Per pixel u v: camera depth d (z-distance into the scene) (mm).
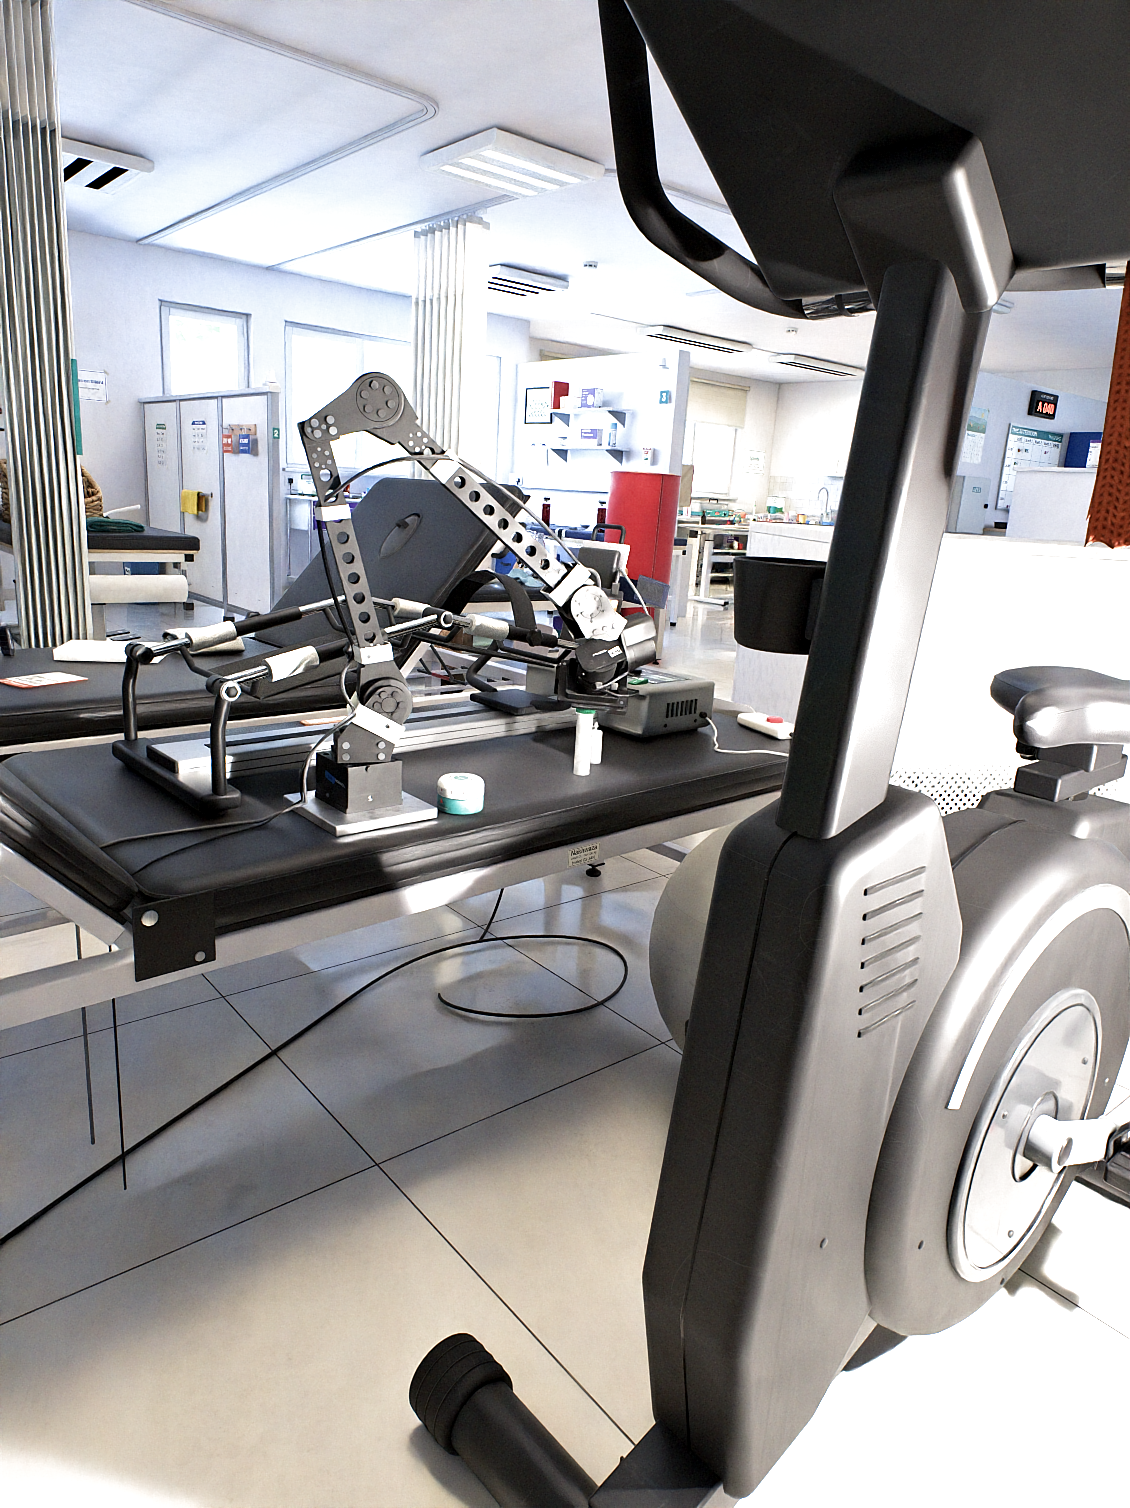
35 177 3298
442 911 2353
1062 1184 1233
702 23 687
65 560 3611
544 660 1867
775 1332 845
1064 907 996
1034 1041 1007
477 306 5598
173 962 1133
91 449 7107
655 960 1613
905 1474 1047
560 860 1542
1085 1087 1170
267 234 6495
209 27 3465
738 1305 811
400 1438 1051
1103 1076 1243
